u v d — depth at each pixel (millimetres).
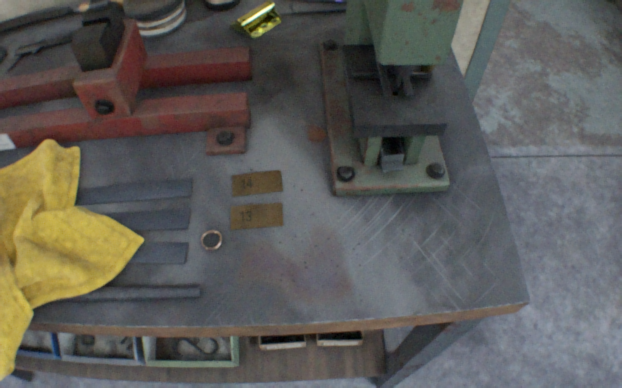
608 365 1208
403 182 517
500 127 1710
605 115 1781
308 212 515
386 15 348
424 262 485
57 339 985
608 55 2025
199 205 517
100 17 471
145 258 477
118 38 504
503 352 1252
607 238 1455
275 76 628
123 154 554
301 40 671
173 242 488
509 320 1305
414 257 488
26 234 465
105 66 482
